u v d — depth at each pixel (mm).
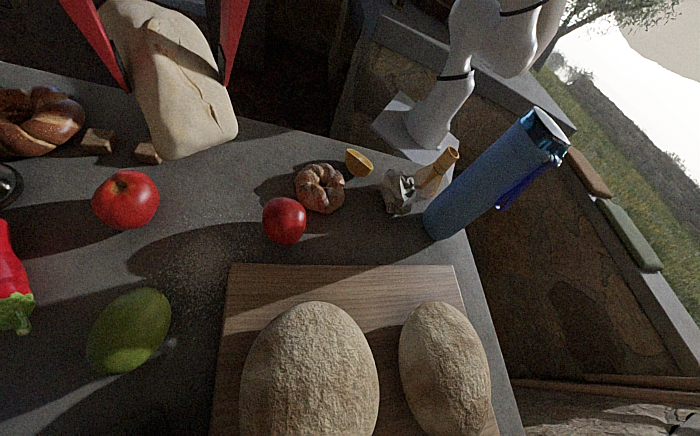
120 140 291
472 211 334
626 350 796
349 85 1276
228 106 215
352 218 378
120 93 325
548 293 1094
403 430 239
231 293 244
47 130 237
